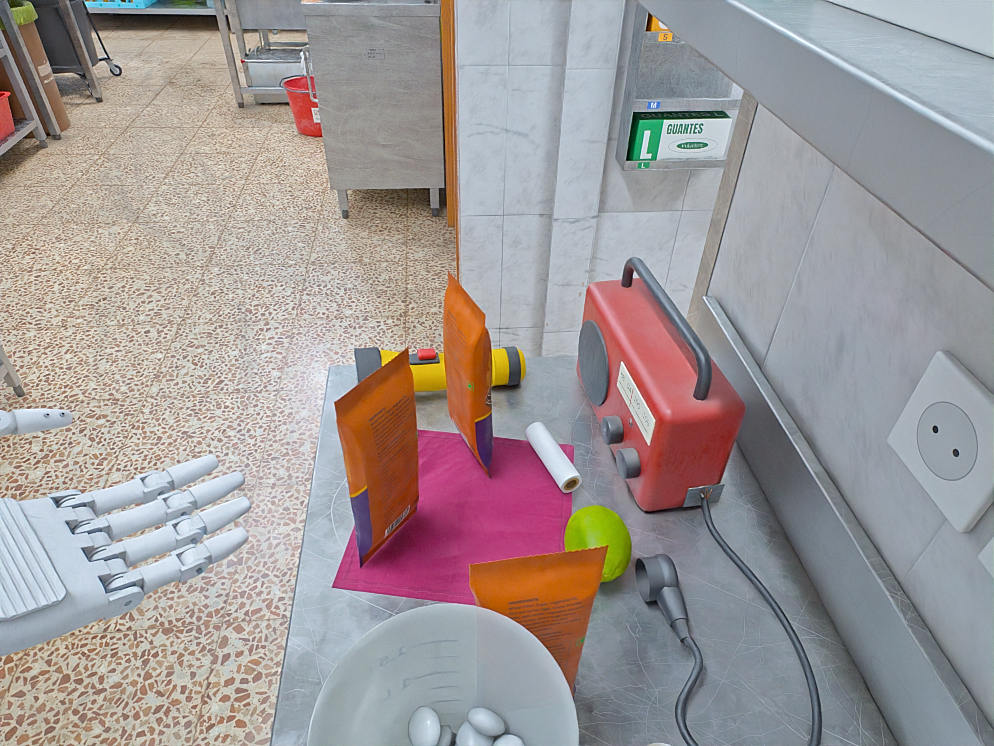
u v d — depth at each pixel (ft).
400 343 7.609
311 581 1.856
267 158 11.640
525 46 5.061
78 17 13.462
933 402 1.433
